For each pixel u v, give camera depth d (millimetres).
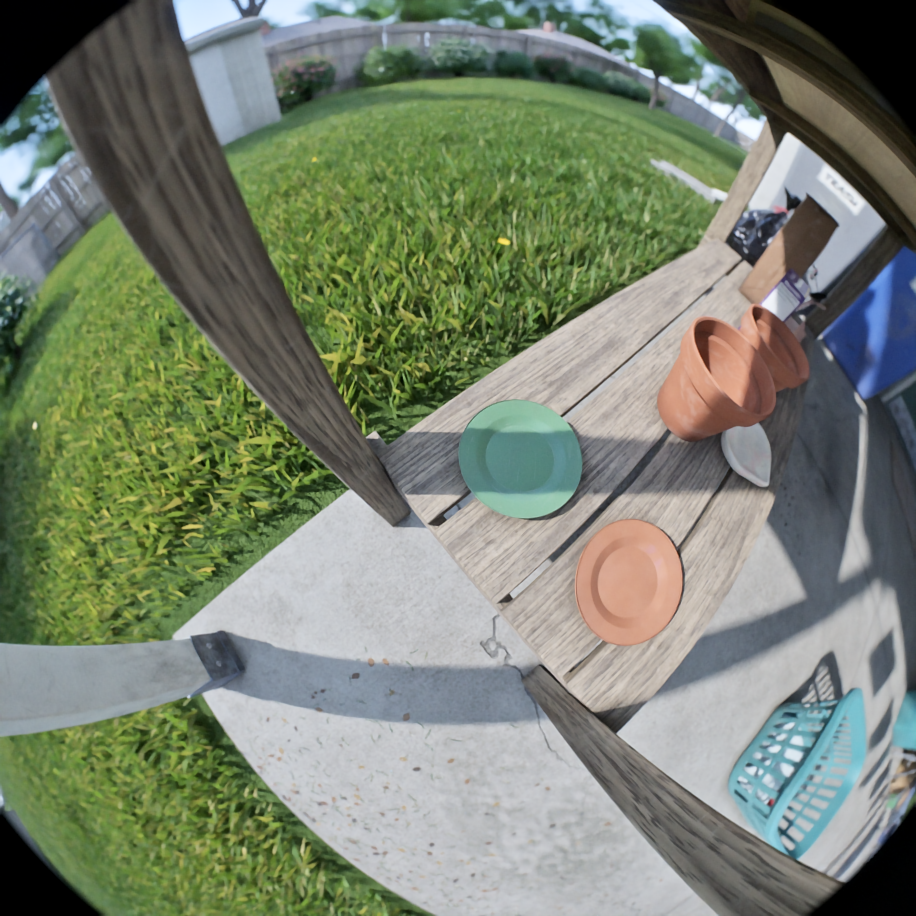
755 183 407
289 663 511
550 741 465
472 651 531
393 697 499
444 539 355
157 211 55
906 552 497
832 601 503
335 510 616
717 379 369
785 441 405
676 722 456
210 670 406
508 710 491
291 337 151
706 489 374
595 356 442
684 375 325
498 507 353
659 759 426
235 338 126
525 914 251
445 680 512
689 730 444
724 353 338
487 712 490
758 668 475
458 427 400
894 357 469
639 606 322
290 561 580
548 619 325
